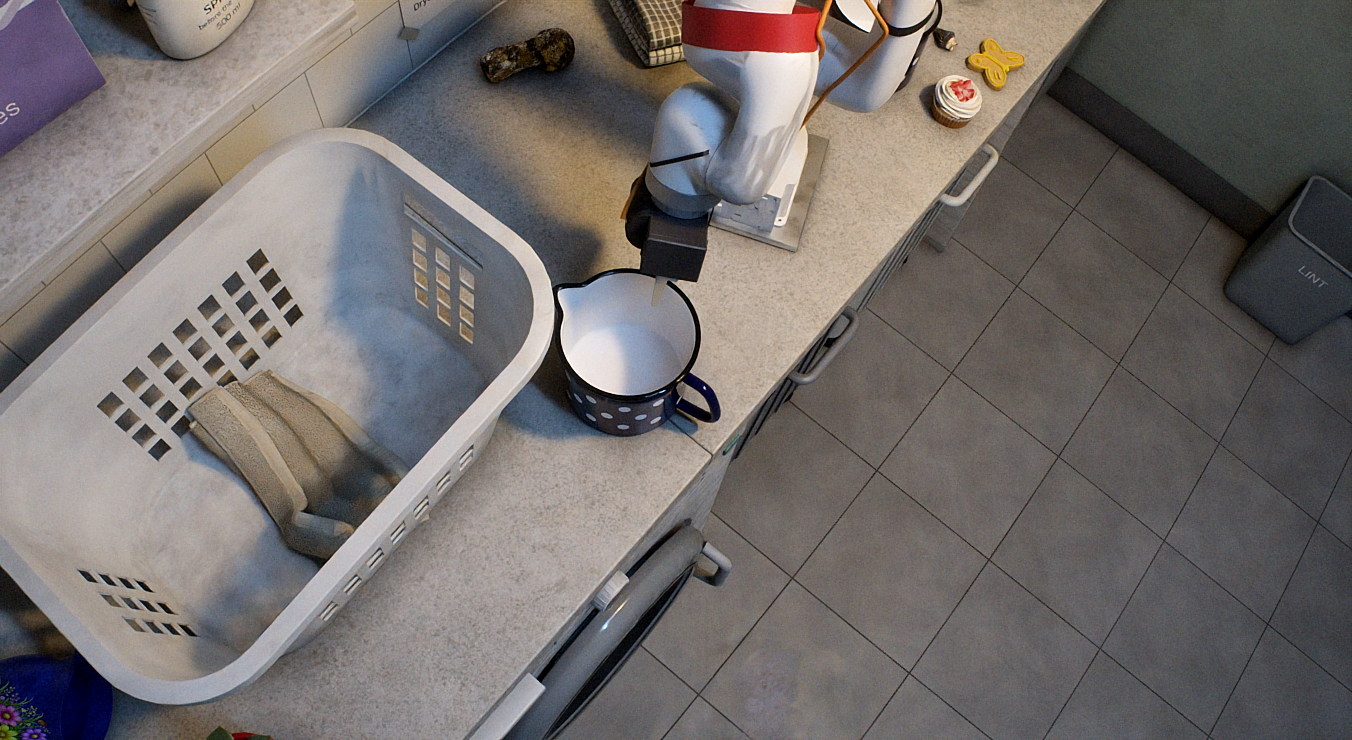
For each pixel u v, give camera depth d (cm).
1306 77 201.5
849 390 216.8
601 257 119.0
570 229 120.2
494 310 100.2
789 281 119.9
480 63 126.5
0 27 61.1
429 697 97.7
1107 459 215.6
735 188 87.7
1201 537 210.1
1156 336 229.3
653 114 128.0
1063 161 247.4
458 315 106.4
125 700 94.5
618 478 108.5
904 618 198.1
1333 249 223.1
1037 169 245.5
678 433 111.1
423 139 123.7
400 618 100.6
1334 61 194.5
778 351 116.1
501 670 99.4
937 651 195.9
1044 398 220.2
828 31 97.6
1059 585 203.3
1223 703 195.7
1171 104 231.4
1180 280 236.4
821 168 126.9
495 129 125.1
